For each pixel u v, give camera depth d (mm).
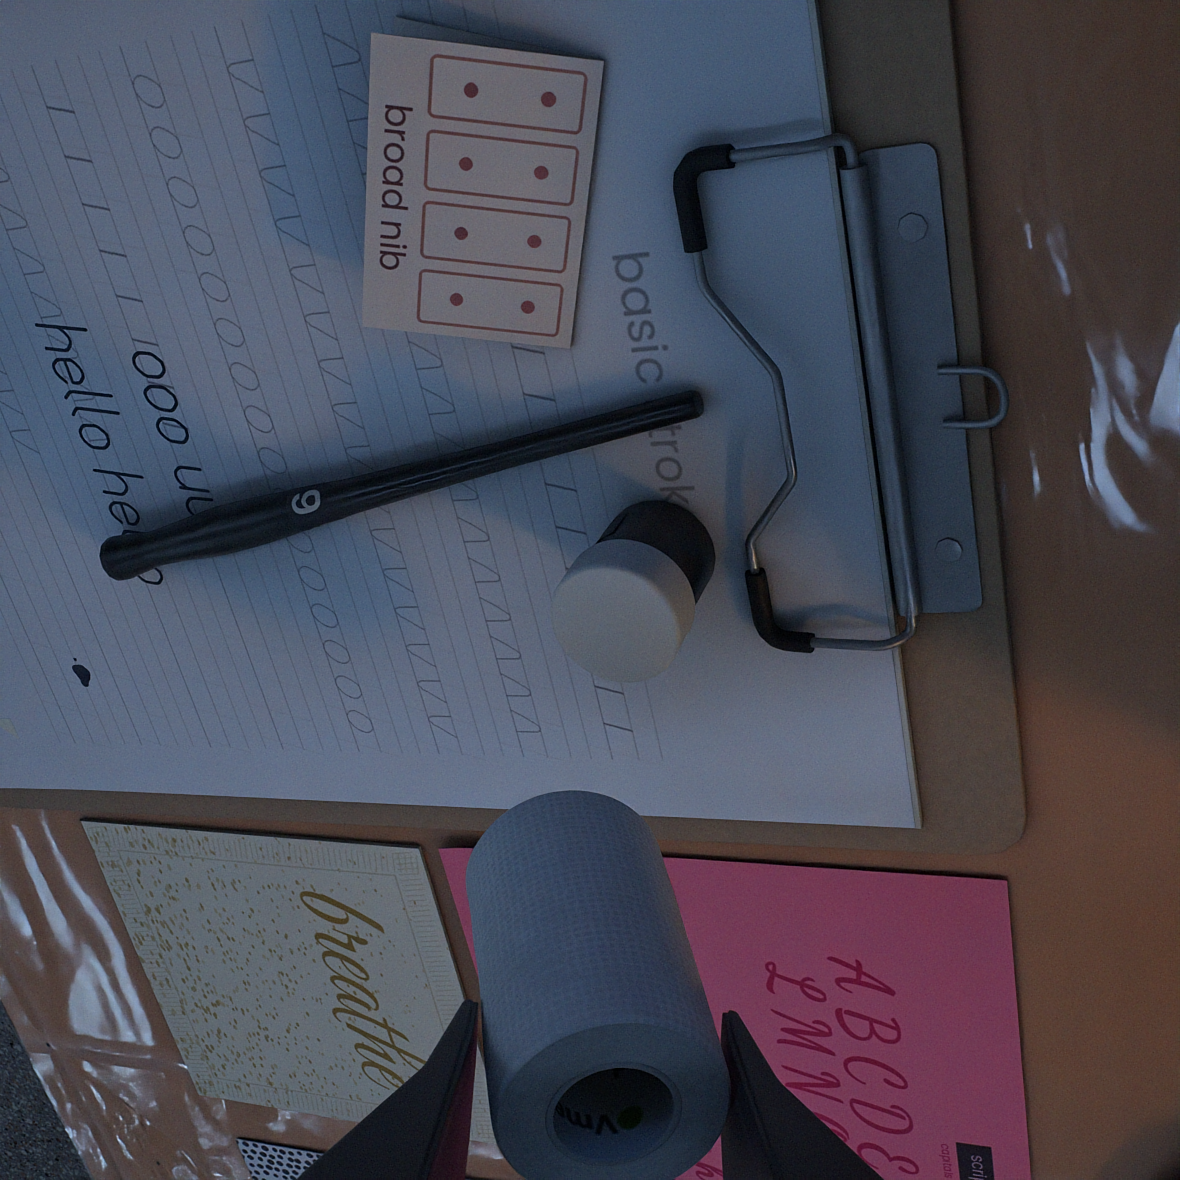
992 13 259
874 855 365
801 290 291
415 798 403
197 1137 544
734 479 318
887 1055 397
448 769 393
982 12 260
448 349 327
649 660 306
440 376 331
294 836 437
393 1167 219
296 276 331
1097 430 291
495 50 279
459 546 354
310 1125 514
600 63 280
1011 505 305
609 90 284
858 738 342
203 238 334
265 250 330
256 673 400
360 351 335
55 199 343
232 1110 527
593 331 312
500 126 287
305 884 444
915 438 301
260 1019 489
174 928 479
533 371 322
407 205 296
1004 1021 376
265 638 392
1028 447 298
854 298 289
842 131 275
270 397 351
